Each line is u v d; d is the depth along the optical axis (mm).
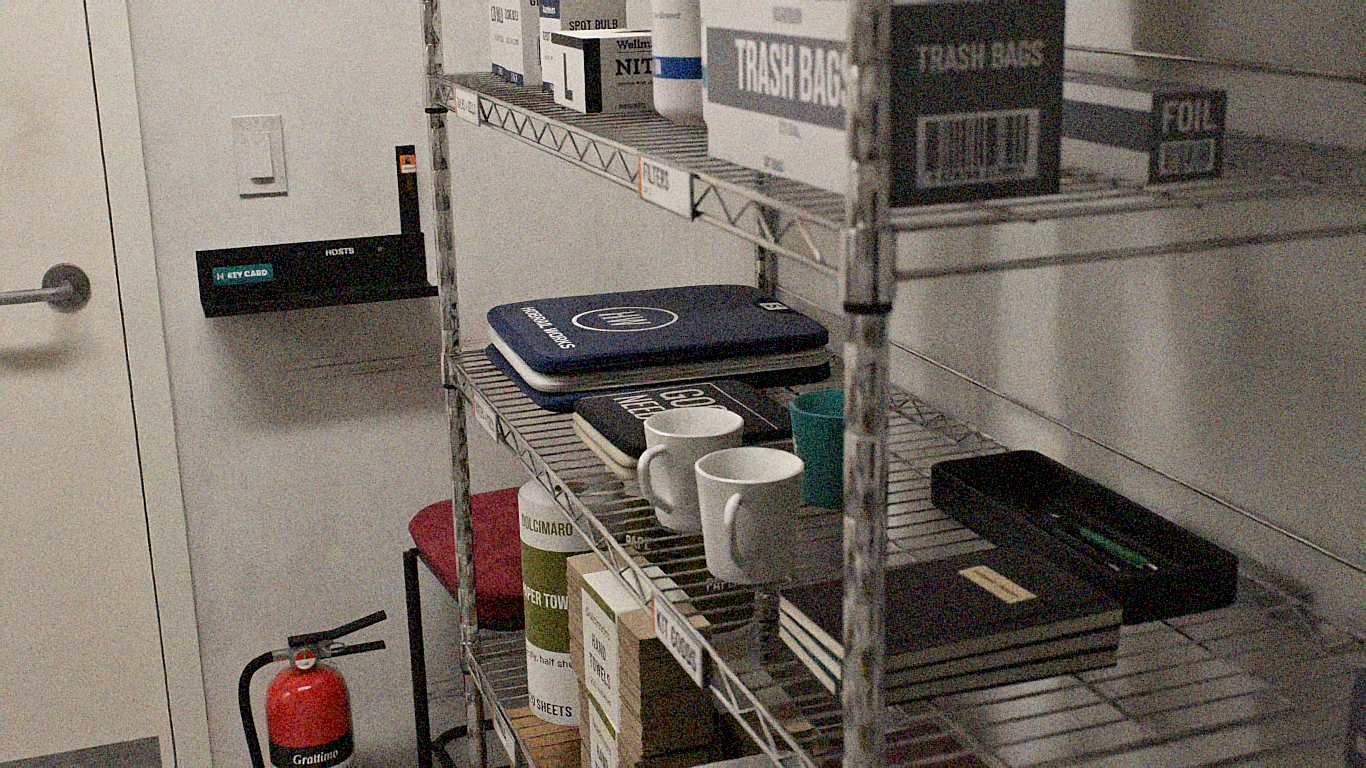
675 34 1312
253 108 2334
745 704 1665
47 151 2256
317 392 2469
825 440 1424
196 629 2484
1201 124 984
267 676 2555
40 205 2270
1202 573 1196
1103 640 1121
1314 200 1176
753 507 1258
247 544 2491
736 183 1041
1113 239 1419
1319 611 1210
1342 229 974
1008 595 1144
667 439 1377
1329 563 1204
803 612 1124
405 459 2544
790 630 1157
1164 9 1315
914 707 1910
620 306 1980
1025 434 1599
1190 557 1263
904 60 893
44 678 2437
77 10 2224
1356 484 1168
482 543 2296
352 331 2464
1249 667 1307
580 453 2644
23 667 2422
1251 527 1285
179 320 2372
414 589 2487
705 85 1233
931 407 1760
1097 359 1464
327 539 2533
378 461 2530
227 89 2315
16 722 2439
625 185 1235
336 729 2429
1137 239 1386
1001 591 1151
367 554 2561
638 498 1493
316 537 2526
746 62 1072
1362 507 1164
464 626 2134
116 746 2500
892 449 1887
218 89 2311
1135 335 1404
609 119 1421
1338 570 1196
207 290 2372
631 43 1453
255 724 2568
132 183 2291
